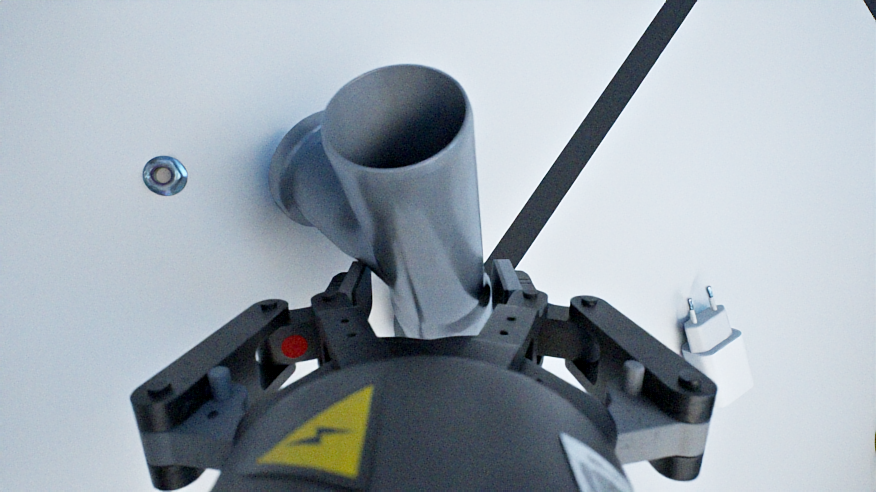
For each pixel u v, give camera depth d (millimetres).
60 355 204
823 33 351
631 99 295
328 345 123
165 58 207
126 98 203
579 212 290
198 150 215
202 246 219
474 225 151
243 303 228
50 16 191
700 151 319
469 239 152
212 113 215
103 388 211
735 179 333
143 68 204
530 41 267
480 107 261
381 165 159
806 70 348
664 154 309
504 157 269
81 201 201
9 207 193
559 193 283
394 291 178
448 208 130
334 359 115
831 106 362
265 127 224
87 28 196
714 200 328
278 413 71
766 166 343
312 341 156
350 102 133
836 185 373
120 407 214
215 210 220
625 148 297
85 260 204
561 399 75
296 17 223
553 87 275
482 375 71
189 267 218
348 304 154
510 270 187
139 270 211
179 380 113
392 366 71
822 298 381
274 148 226
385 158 158
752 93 331
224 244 223
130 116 204
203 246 220
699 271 330
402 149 158
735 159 331
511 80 265
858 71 369
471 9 253
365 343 115
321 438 58
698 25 308
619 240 303
